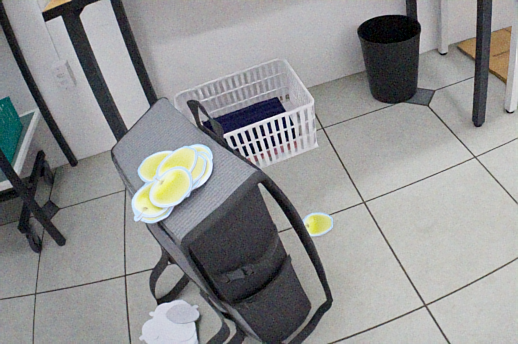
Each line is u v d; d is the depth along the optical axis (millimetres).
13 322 819
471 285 986
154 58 1474
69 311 907
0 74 1192
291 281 832
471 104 1617
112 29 1349
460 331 879
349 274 1056
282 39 1660
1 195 1138
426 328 899
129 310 943
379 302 976
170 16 1427
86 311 918
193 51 1529
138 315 933
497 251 1063
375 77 1614
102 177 1420
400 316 937
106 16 1317
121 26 1295
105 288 999
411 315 935
